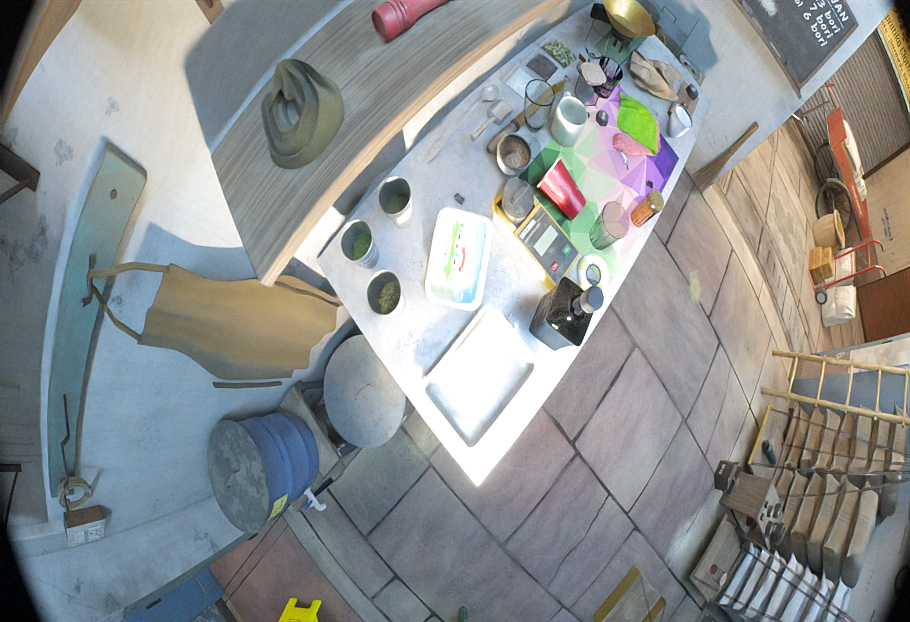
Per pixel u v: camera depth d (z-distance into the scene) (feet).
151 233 0.850
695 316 5.078
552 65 2.583
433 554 4.494
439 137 2.439
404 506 4.625
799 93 1.778
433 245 2.119
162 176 0.782
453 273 2.105
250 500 1.973
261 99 1.019
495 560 4.475
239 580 4.189
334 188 0.963
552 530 4.547
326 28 1.074
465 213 2.153
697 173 5.301
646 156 2.482
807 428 3.736
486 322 2.259
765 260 5.292
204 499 2.669
